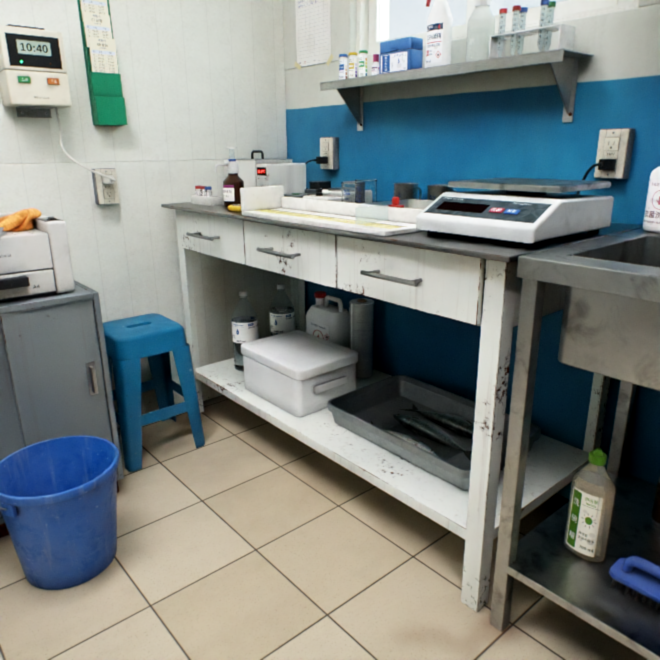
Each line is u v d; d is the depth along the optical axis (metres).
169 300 2.245
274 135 2.391
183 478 1.883
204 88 2.145
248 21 2.201
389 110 1.974
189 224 2.003
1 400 1.518
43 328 1.526
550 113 1.547
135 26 1.937
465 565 1.326
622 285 0.906
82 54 1.850
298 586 1.414
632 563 1.124
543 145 1.580
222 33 2.143
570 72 1.466
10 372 1.504
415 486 1.476
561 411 1.705
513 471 1.159
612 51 1.399
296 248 1.557
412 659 1.210
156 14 1.973
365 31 2.054
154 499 1.771
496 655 1.218
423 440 1.704
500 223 1.141
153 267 2.172
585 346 1.047
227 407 2.397
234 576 1.449
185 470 1.929
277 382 1.895
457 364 1.973
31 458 1.516
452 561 1.495
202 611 1.340
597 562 1.229
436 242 1.188
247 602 1.366
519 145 1.634
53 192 1.886
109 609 1.349
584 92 1.469
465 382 1.963
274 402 1.936
